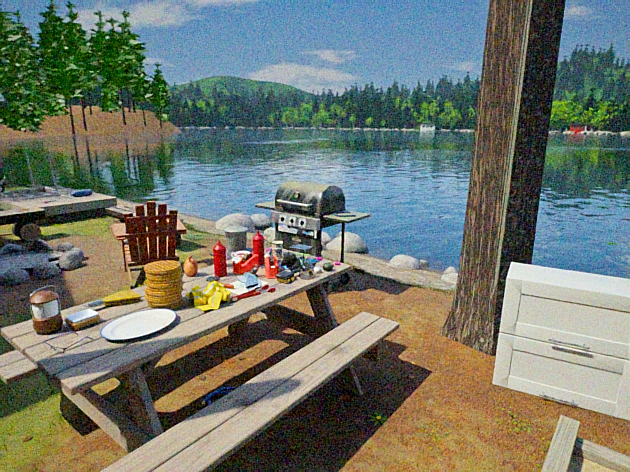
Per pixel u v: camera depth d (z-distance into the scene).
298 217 4.152
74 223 7.258
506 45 2.809
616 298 2.373
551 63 2.827
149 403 1.766
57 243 6.034
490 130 2.982
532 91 2.820
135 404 1.806
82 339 1.805
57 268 4.782
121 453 2.195
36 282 4.545
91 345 1.814
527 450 2.245
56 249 5.425
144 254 4.533
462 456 2.199
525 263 3.192
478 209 3.148
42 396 2.647
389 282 4.655
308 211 4.118
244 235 5.490
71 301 4.068
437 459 2.178
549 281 2.562
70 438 2.296
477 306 3.266
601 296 2.406
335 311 3.910
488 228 3.113
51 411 2.510
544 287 2.538
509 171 2.927
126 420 1.867
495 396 2.695
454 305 3.418
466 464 2.147
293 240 4.331
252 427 1.777
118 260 5.309
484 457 2.194
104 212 7.938
